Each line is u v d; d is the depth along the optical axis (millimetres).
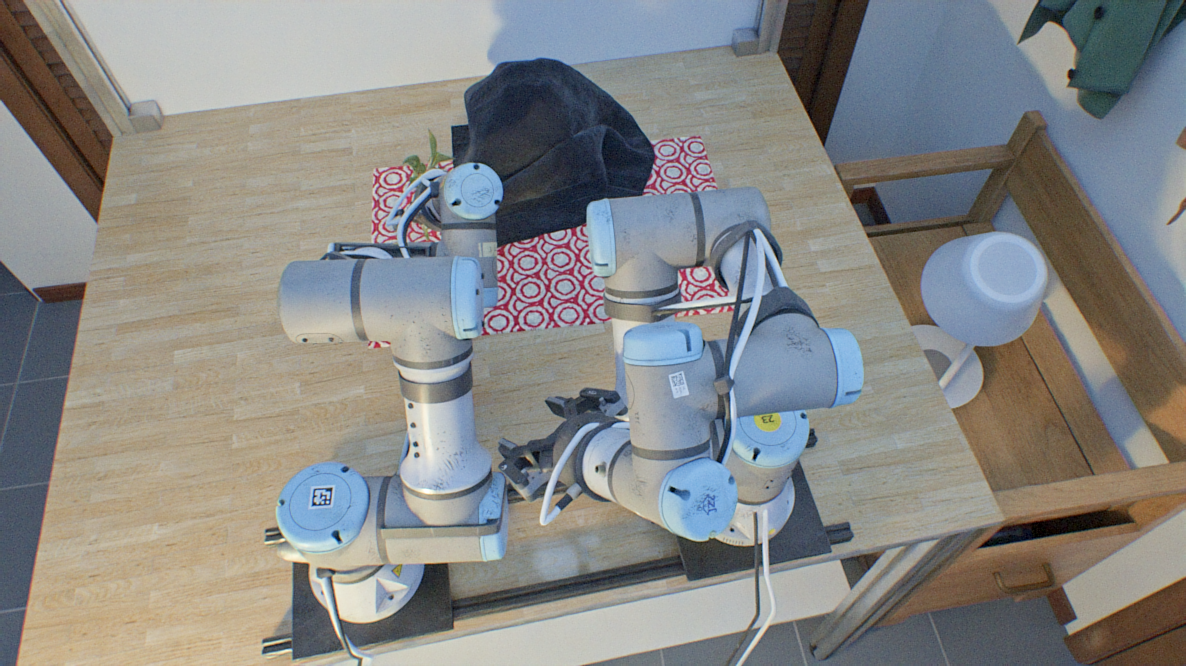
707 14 1481
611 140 1353
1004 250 1301
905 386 1141
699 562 975
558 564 999
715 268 757
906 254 1763
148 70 1350
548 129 1255
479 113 1278
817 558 1008
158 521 1024
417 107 1445
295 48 1371
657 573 973
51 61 1673
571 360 1160
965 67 1874
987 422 1541
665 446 618
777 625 1780
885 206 2368
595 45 1488
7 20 1583
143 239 1273
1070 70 1286
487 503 807
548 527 1024
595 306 1206
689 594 1581
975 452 1507
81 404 1113
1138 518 1446
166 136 1399
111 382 1133
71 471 1059
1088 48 1248
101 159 1891
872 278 1245
